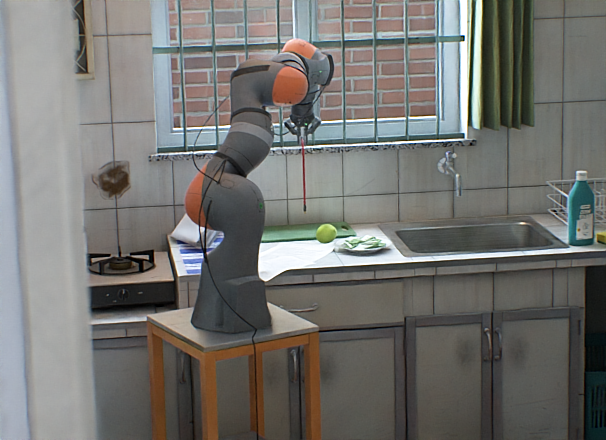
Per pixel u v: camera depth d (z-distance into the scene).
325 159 5.690
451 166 5.683
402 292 5.220
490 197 5.808
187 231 5.476
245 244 4.683
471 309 5.291
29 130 1.904
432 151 5.740
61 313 1.956
